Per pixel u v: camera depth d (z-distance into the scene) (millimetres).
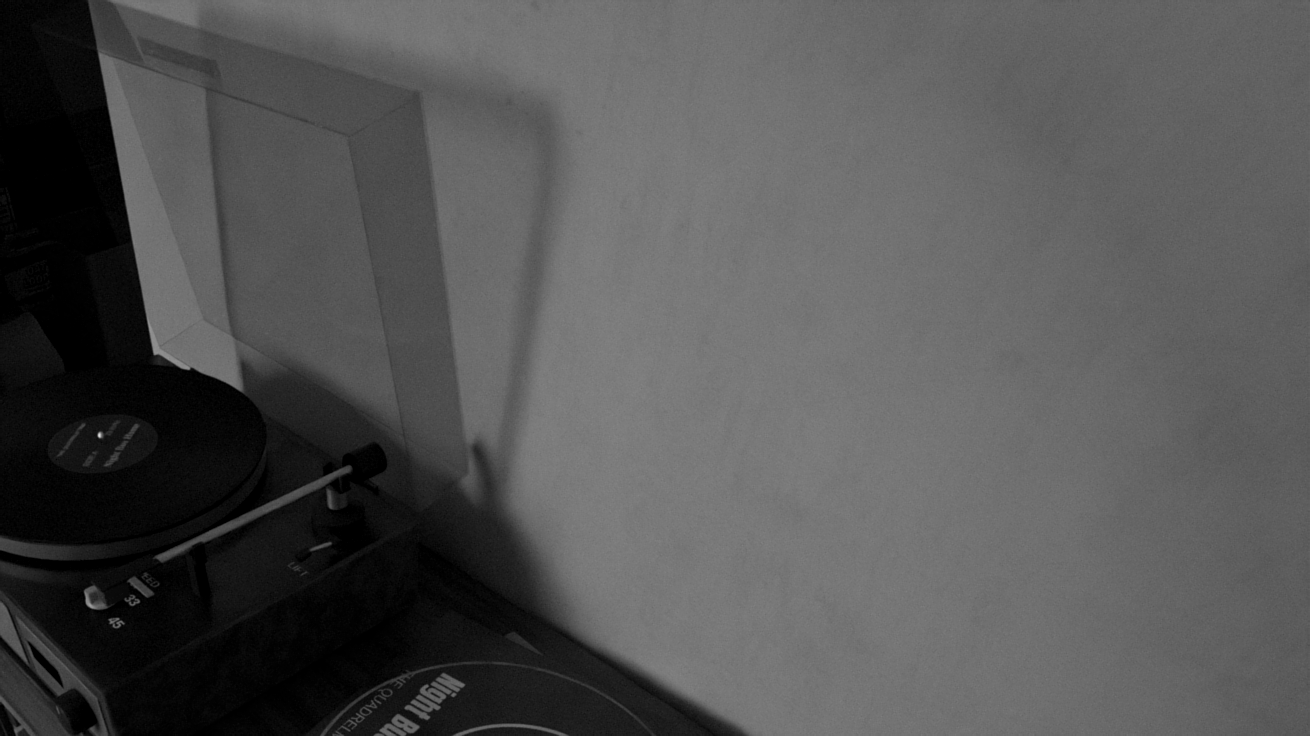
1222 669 517
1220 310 453
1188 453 482
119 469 868
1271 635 497
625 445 753
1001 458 546
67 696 757
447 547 994
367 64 751
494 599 944
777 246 583
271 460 922
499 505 900
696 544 749
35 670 852
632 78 597
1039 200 476
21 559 825
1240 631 504
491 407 844
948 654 634
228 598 787
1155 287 462
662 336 678
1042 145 467
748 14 530
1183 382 471
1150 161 448
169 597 789
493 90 678
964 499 574
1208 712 532
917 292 535
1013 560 570
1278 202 433
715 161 585
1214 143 436
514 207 718
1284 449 462
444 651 865
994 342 519
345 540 837
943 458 572
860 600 665
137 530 806
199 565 759
